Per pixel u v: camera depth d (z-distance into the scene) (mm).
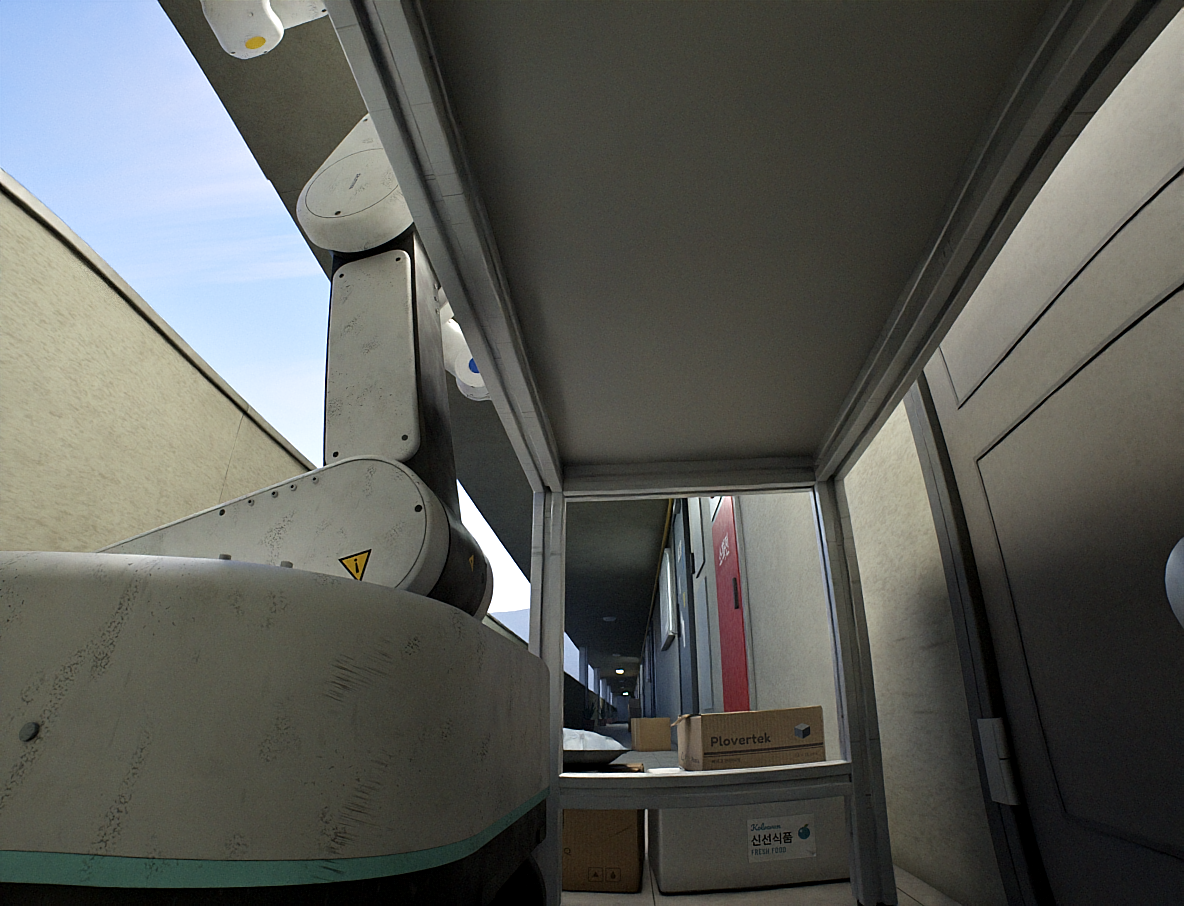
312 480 443
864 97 388
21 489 933
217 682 224
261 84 1778
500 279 567
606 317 650
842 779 742
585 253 560
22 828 195
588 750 980
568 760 980
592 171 470
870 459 1084
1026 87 348
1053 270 534
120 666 225
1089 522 499
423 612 296
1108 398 471
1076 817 498
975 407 715
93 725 213
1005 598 640
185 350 1411
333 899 207
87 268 1081
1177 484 402
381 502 431
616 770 992
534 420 763
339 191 601
